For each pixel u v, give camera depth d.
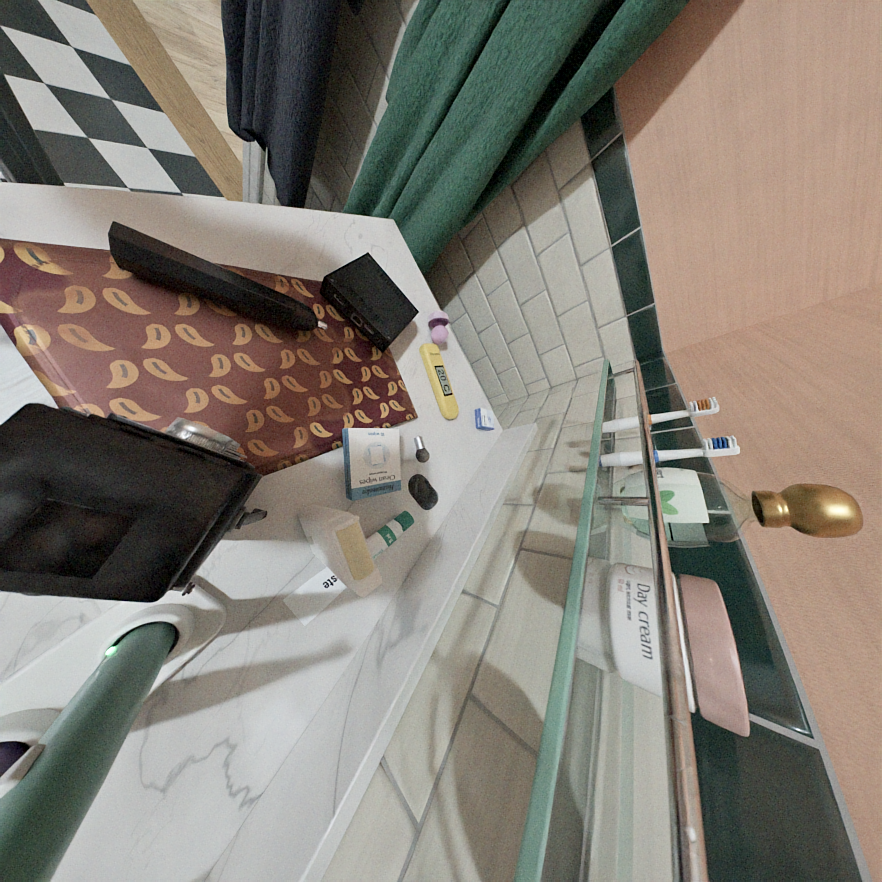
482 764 0.147
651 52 0.306
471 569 0.282
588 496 0.129
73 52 0.628
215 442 0.127
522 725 0.153
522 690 0.168
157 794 0.144
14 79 0.549
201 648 0.171
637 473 0.158
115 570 0.078
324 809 0.152
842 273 0.333
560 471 0.354
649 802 0.107
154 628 0.139
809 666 0.118
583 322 0.545
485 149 0.348
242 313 0.219
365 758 0.167
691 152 0.340
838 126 0.271
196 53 0.857
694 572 0.169
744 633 0.133
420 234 0.475
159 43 0.775
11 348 0.131
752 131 0.304
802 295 0.365
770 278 0.373
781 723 0.105
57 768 0.065
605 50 0.263
